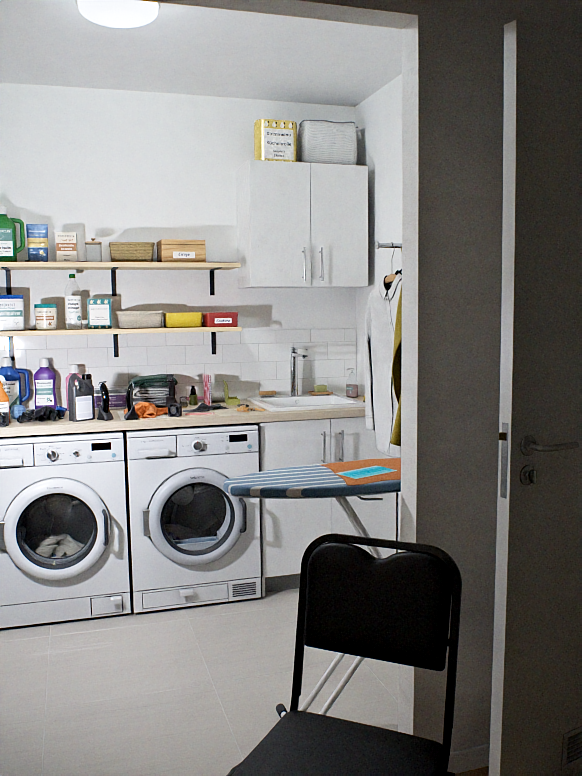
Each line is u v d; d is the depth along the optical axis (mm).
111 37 2885
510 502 1777
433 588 1550
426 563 1565
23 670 2762
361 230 3719
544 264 1763
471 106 1926
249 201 3550
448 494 2021
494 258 1991
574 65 1758
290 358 3881
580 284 1833
